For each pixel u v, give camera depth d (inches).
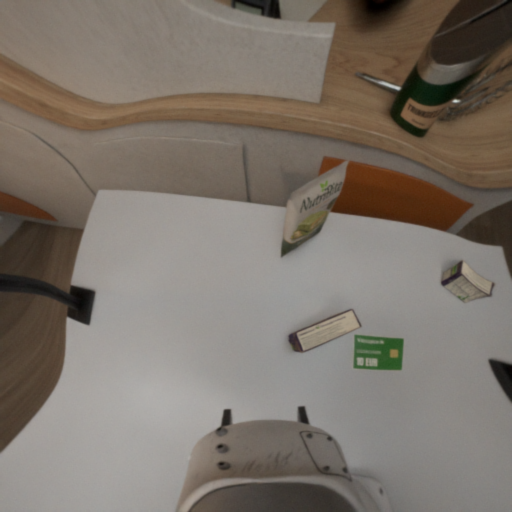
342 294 16.74
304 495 2.32
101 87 16.29
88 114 17.10
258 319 16.32
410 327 16.13
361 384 15.23
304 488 2.39
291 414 14.81
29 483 13.75
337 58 18.90
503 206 55.71
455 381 14.86
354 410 14.80
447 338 15.81
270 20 11.56
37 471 13.82
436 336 15.90
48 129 21.24
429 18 19.23
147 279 17.04
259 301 16.63
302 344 13.19
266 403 14.99
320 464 3.37
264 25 11.49
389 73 18.34
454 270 15.23
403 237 17.82
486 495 13.57
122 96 16.59
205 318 16.35
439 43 12.46
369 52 19.04
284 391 15.17
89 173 28.40
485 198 19.13
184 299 16.68
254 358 15.69
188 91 16.72
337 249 17.58
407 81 13.49
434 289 16.80
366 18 19.85
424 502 13.26
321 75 13.67
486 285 13.92
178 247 17.65
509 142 15.94
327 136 17.32
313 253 17.51
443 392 14.68
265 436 4.09
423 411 14.38
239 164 23.50
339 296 16.71
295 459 3.49
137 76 14.90
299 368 15.53
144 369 15.48
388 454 13.66
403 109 14.48
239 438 4.10
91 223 18.21
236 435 4.19
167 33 12.59
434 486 13.42
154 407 14.84
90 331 16.05
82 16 13.79
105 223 18.19
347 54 19.06
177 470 13.46
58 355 45.68
